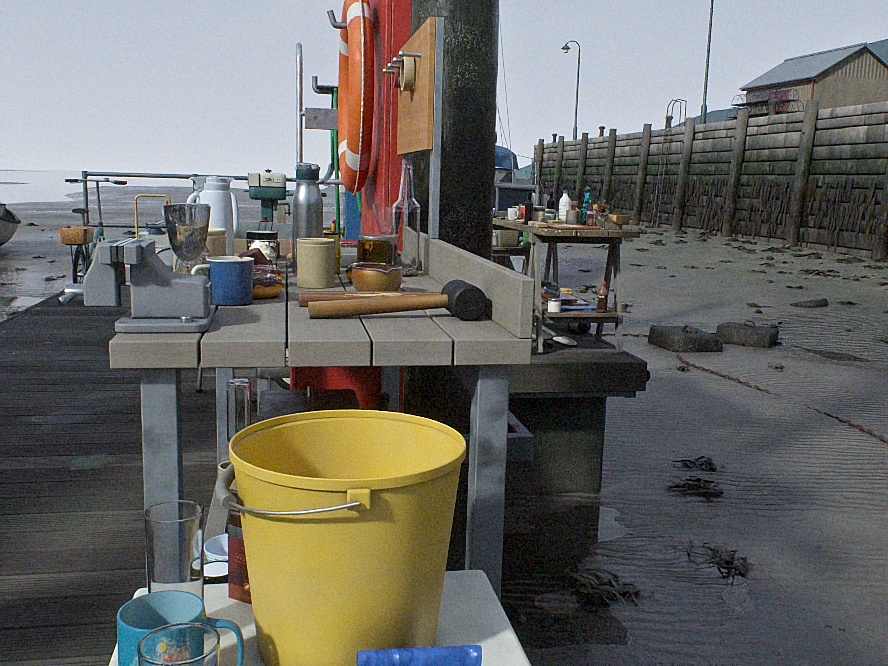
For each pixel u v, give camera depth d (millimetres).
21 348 5259
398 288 1754
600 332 5988
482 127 3793
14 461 3234
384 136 2645
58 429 3648
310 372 2790
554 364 5314
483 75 3752
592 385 5384
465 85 3722
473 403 1352
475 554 1367
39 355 5078
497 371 1321
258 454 1055
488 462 1344
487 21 3726
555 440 5719
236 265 1516
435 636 1031
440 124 2046
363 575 906
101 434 3597
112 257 1231
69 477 3083
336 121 3365
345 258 2231
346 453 1132
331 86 3656
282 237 6884
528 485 5740
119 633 878
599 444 5782
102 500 2879
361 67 2653
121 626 873
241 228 6867
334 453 1129
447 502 960
